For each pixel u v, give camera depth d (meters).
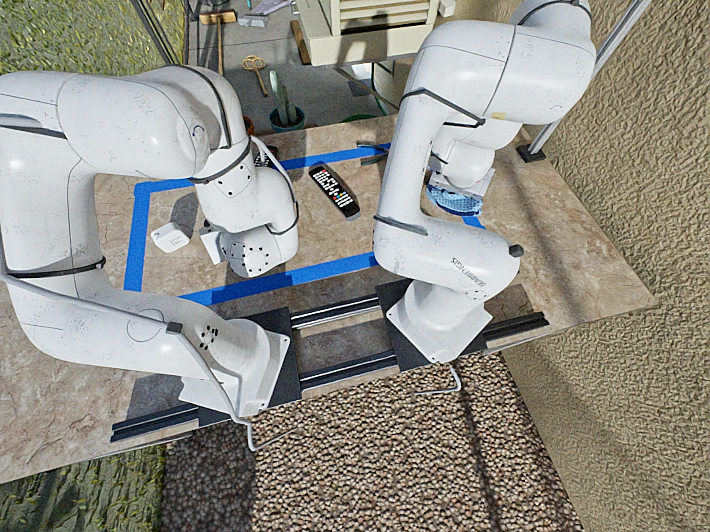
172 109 0.221
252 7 2.779
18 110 0.214
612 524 0.913
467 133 0.435
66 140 0.222
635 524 0.832
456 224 0.321
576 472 1.017
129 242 0.669
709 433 0.610
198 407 0.483
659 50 0.556
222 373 0.370
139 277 0.629
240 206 0.368
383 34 1.198
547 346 1.020
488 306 0.604
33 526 1.040
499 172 0.777
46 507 1.064
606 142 0.682
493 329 0.552
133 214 0.706
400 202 0.301
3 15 2.661
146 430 0.472
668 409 0.677
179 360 0.274
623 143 0.648
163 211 0.711
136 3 1.533
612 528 0.917
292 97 2.161
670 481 0.710
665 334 0.648
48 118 0.214
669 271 0.615
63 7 2.743
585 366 0.879
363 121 0.869
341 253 0.660
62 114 0.212
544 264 0.650
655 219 0.619
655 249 0.631
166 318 0.267
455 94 0.284
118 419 0.506
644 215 0.638
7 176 0.231
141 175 0.249
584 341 0.863
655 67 0.567
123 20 2.650
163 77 0.237
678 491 0.697
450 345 0.458
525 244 0.674
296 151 0.809
